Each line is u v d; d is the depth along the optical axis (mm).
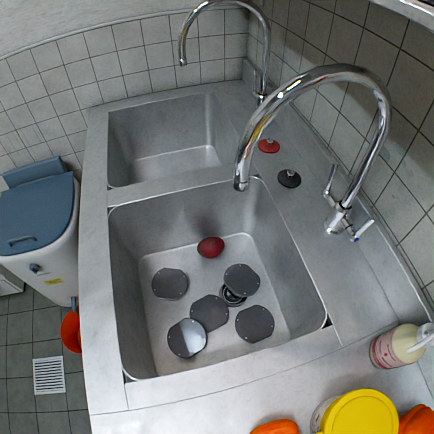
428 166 359
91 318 498
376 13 350
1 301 1400
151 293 797
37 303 1405
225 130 950
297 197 667
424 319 393
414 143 376
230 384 424
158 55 890
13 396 1068
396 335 367
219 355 685
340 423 294
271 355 452
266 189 694
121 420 384
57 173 1077
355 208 563
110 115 935
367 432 280
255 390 416
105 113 935
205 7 559
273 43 746
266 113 301
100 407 396
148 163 1136
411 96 352
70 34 728
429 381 374
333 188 634
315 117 658
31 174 1040
